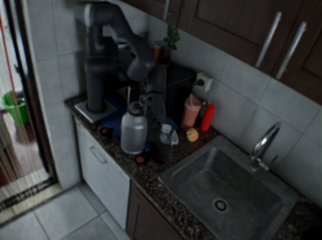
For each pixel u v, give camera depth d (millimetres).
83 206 1879
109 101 1475
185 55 1391
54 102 1390
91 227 1760
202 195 1259
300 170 1108
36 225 1698
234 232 1120
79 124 1421
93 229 1751
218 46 828
